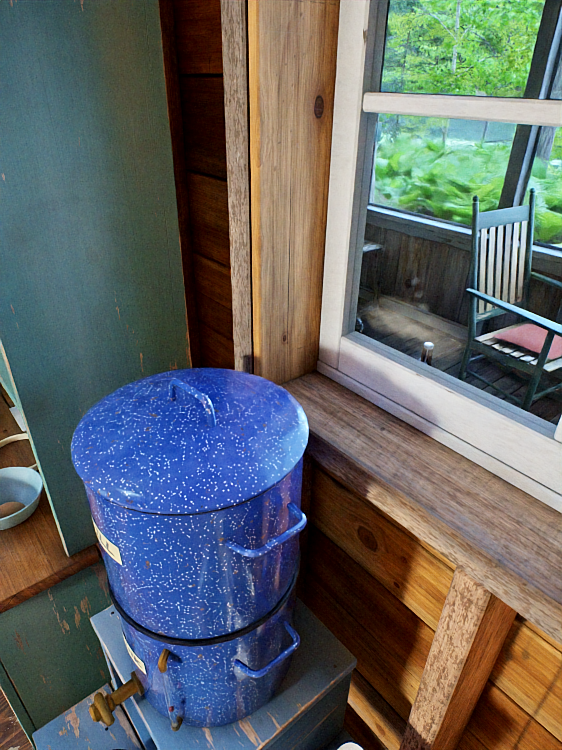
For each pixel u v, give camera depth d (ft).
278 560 1.875
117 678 2.967
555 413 9.224
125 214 2.338
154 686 2.163
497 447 1.953
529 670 2.336
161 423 1.773
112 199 2.271
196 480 1.574
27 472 3.346
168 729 2.257
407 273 12.135
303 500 3.301
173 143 3.102
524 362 8.073
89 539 3.023
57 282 2.268
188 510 1.503
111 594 2.056
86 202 2.204
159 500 1.520
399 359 2.267
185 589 1.720
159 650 1.961
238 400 1.909
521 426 1.847
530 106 1.481
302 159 2.056
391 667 3.281
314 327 2.543
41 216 2.111
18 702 3.210
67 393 2.529
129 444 1.696
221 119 2.788
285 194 2.075
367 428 2.260
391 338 11.797
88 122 2.076
